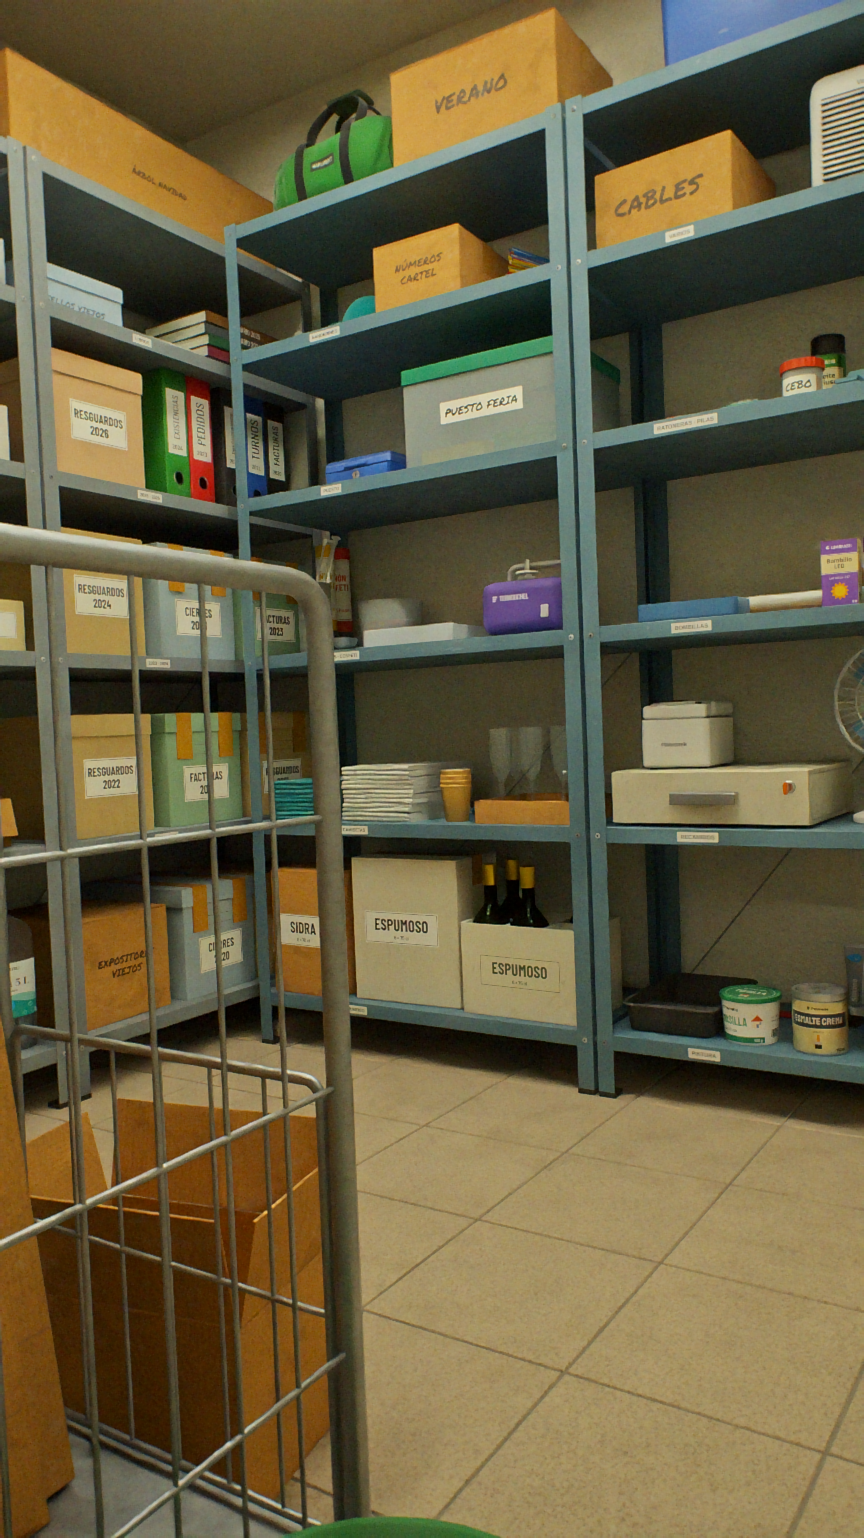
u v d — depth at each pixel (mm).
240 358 2661
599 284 2259
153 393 2676
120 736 2504
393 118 2436
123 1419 1097
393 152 2525
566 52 2273
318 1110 833
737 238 2066
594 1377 1294
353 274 2883
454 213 2562
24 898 2780
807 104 2160
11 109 2331
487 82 2312
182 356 2626
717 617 2077
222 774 2774
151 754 2650
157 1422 1083
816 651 2376
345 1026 819
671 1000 2468
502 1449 1172
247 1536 737
